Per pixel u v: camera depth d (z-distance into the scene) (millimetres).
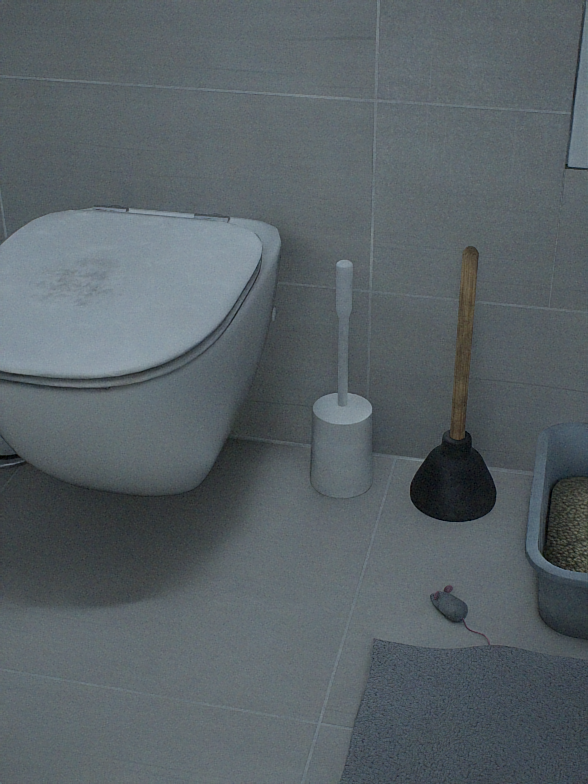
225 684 1576
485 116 1687
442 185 1754
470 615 1684
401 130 1726
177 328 1460
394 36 1660
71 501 1919
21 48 1795
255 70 1730
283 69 1720
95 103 1813
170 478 1623
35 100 1834
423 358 1907
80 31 1761
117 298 1523
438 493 1857
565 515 1803
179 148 1819
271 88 1738
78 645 1641
